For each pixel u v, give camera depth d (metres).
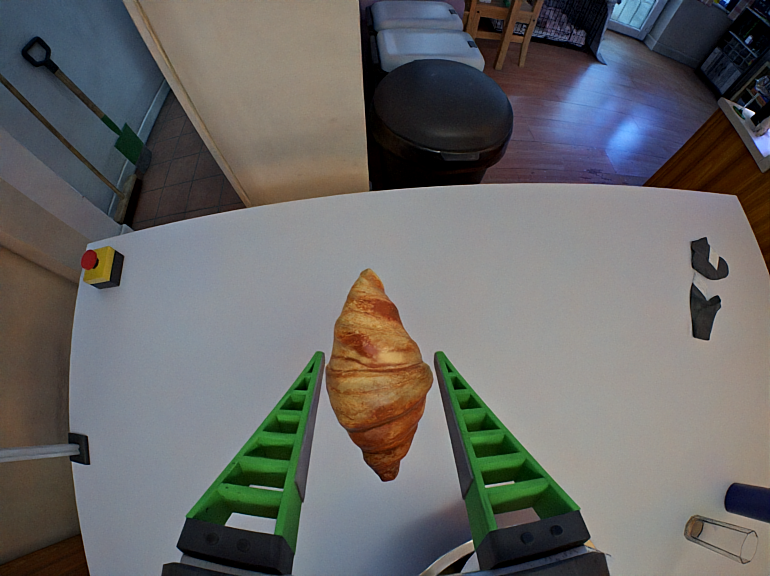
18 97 0.560
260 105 0.485
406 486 0.410
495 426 0.131
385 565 0.365
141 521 0.362
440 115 0.647
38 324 0.811
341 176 0.717
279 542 0.077
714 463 0.381
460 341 0.482
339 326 0.187
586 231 0.548
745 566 0.278
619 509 0.376
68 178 0.980
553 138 1.559
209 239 0.537
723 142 0.757
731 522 0.326
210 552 0.068
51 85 0.758
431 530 0.386
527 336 0.483
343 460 0.423
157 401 0.440
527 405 0.448
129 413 0.429
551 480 0.098
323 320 0.491
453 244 0.534
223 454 0.418
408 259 0.525
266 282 0.511
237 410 0.443
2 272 0.643
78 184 1.053
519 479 0.114
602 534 0.363
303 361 0.470
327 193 0.775
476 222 0.549
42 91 0.719
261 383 0.458
